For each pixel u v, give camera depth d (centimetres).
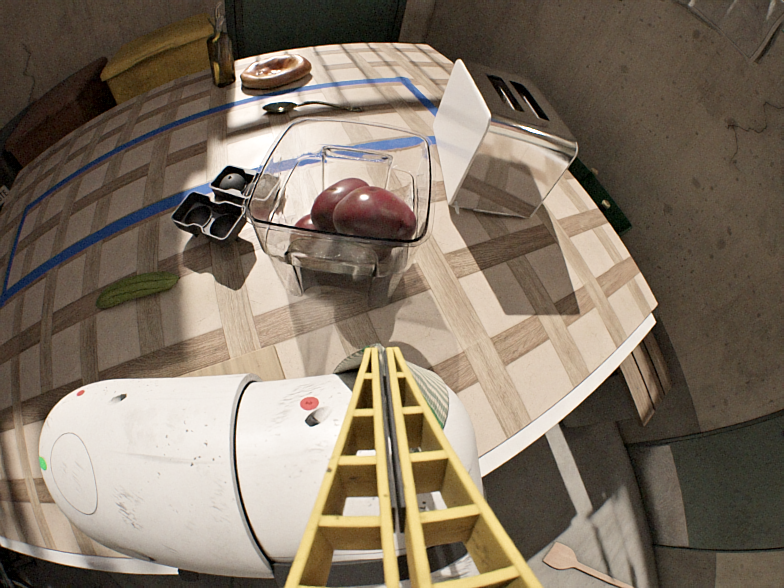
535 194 48.9
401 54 88.4
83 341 28.9
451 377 39.9
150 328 33.8
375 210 28.0
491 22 106.5
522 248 53.1
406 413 7.0
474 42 123.9
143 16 60.9
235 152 51.8
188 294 37.5
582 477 101.2
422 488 6.2
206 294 38.2
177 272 38.6
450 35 136.2
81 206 38.7
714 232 57.6
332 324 40.3
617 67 67.3
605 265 56.7
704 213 59.6
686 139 56.5
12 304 23.6
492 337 43.8
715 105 40.4
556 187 65.2
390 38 150.7
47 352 24.9
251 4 93.4
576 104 92.3
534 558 81.0
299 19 115.8
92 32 45.1
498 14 99.9
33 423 17.8
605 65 71.2
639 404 73.5
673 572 57.0
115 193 42.1
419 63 86.1
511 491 95.9
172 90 61.7
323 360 37.8
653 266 85.8
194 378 14.3
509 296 47.7
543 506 93.6
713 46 29.0
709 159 51.1
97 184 42.0
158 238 40.2
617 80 70.3
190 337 35.0
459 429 14.2
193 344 34.7
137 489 7.4
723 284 57.6
